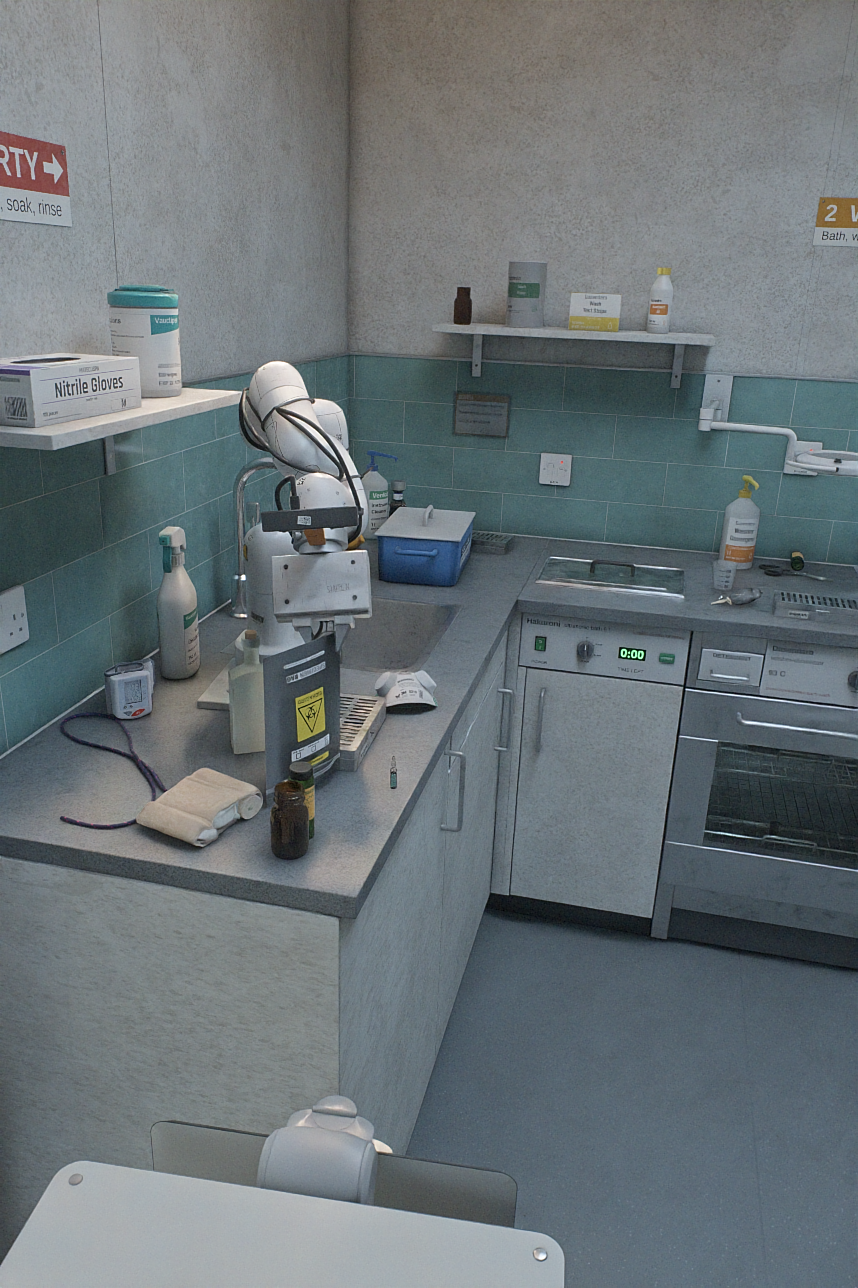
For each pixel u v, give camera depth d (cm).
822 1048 223.7
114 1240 78.7
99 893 124.6
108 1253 77.6
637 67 240.3
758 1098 209.1
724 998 238.4
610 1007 234.0
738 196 244.4
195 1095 132.6
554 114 247.9
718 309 254.0
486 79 248.9
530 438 275.6
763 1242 177.4
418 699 164.5
